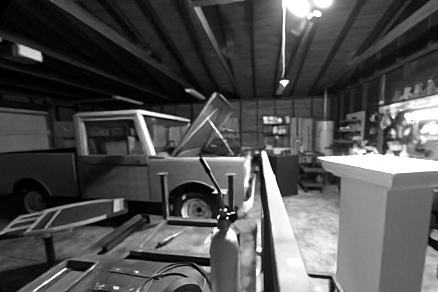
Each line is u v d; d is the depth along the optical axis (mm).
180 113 6813
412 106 2451
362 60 3051
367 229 970
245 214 3079
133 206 3506
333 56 4348
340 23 3458
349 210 1087
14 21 3509
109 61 4497
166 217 987
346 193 1106
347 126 4811
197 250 757
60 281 598
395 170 778
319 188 4391
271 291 411
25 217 1487
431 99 2180
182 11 3143
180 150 2529
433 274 1677
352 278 1081
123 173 2422
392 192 866
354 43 3932
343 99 5374
